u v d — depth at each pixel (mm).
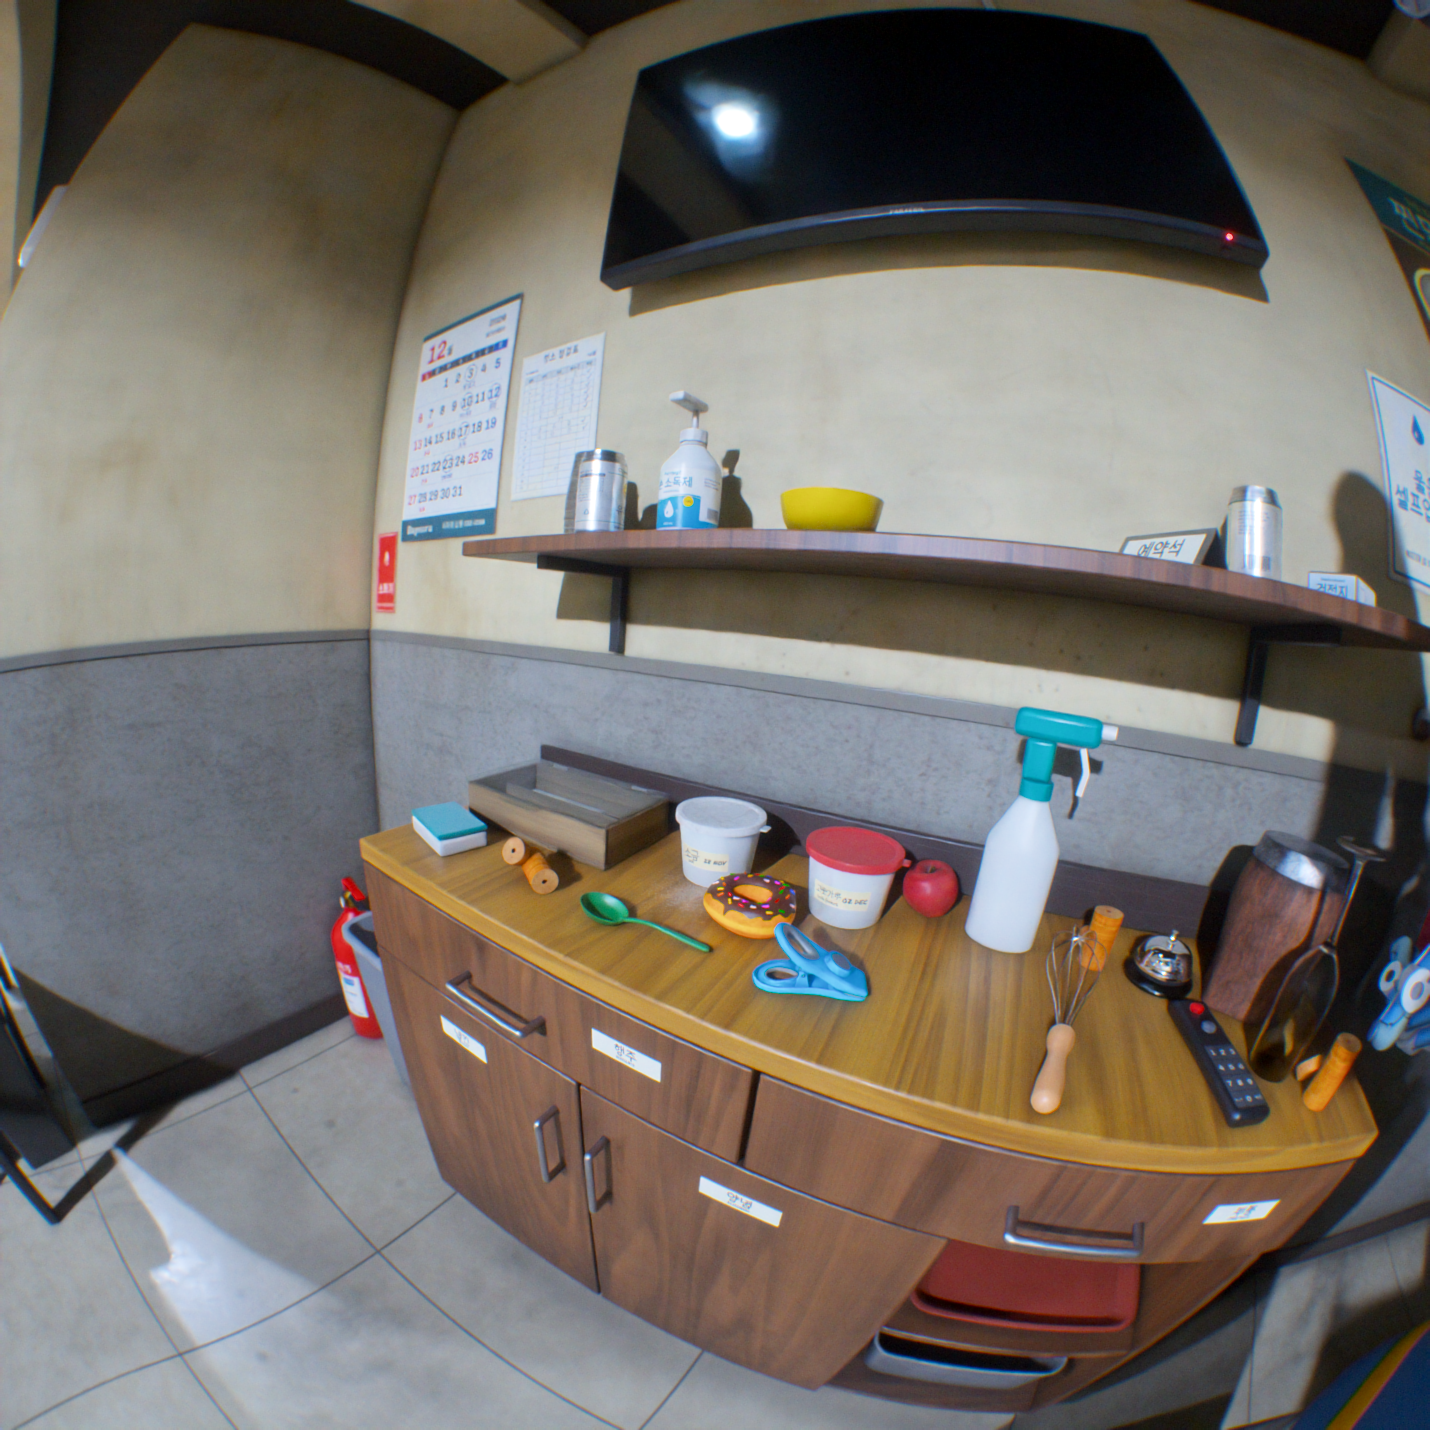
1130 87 267
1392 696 353
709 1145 433
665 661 847
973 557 424
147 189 370
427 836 668
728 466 760
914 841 669
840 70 466
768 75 515
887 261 598
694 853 638
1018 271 520
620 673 896
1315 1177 152
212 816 953
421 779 1236
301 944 1170
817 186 535
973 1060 364
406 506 1142
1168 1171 235
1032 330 532
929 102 430
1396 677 346
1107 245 451
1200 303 409
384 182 911
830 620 722
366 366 1091
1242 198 260
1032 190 413
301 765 1153
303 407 983
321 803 1212
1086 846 590
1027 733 499
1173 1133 248
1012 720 618
